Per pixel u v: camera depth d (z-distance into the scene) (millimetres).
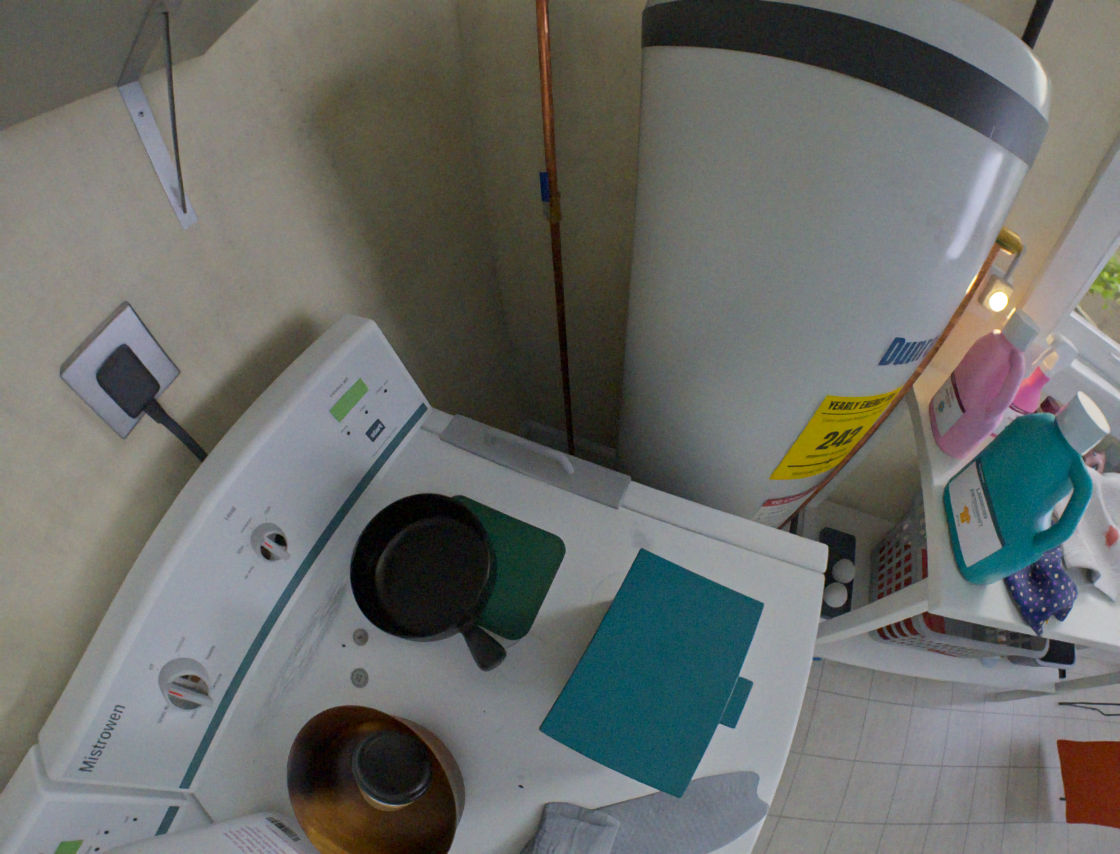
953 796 558
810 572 386
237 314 395
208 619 257
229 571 288
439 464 492
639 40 447
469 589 380
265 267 413
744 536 421
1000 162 130
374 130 478
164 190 227
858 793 690
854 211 203
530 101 598
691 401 436
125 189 181
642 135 318
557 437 1492
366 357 433
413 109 525
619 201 710
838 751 808
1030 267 373
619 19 425
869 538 999
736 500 528
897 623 763
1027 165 131
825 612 873
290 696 291
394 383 479
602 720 220
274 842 145
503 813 241
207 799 177
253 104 277
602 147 631
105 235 180
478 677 330
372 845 182
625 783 262
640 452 613
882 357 289
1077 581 292
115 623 170
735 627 257
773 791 240
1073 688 432
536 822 236
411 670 329
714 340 357
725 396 394
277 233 410
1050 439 248
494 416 1257
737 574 392
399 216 617
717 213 272
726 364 366
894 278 226
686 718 217
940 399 519
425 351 832
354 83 395
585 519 442
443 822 219
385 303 669
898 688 898
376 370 450
